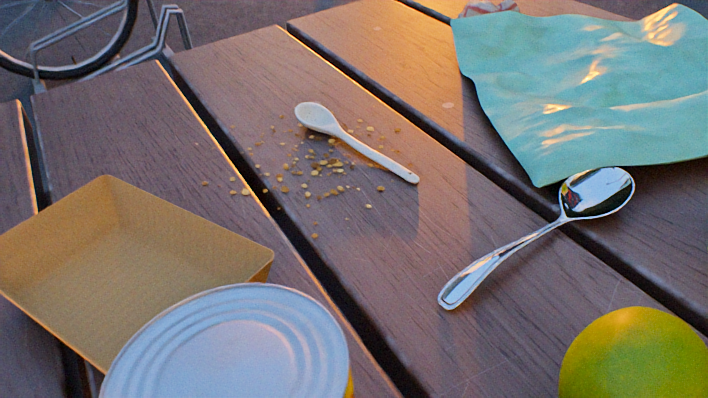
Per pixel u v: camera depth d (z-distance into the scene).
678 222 0.364
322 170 0.451
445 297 0.329
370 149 0.457
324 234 0.390
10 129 0.562
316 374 0.179
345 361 0.182
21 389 0.315
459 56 0.565
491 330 0.313
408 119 0.523
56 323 0.341
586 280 0.334
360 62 0.600
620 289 0.326
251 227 0.404
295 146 0.483
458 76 0.552
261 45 0.664
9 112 0.592
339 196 0.422
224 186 0.447
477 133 0.470
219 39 2.716
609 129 0.407
